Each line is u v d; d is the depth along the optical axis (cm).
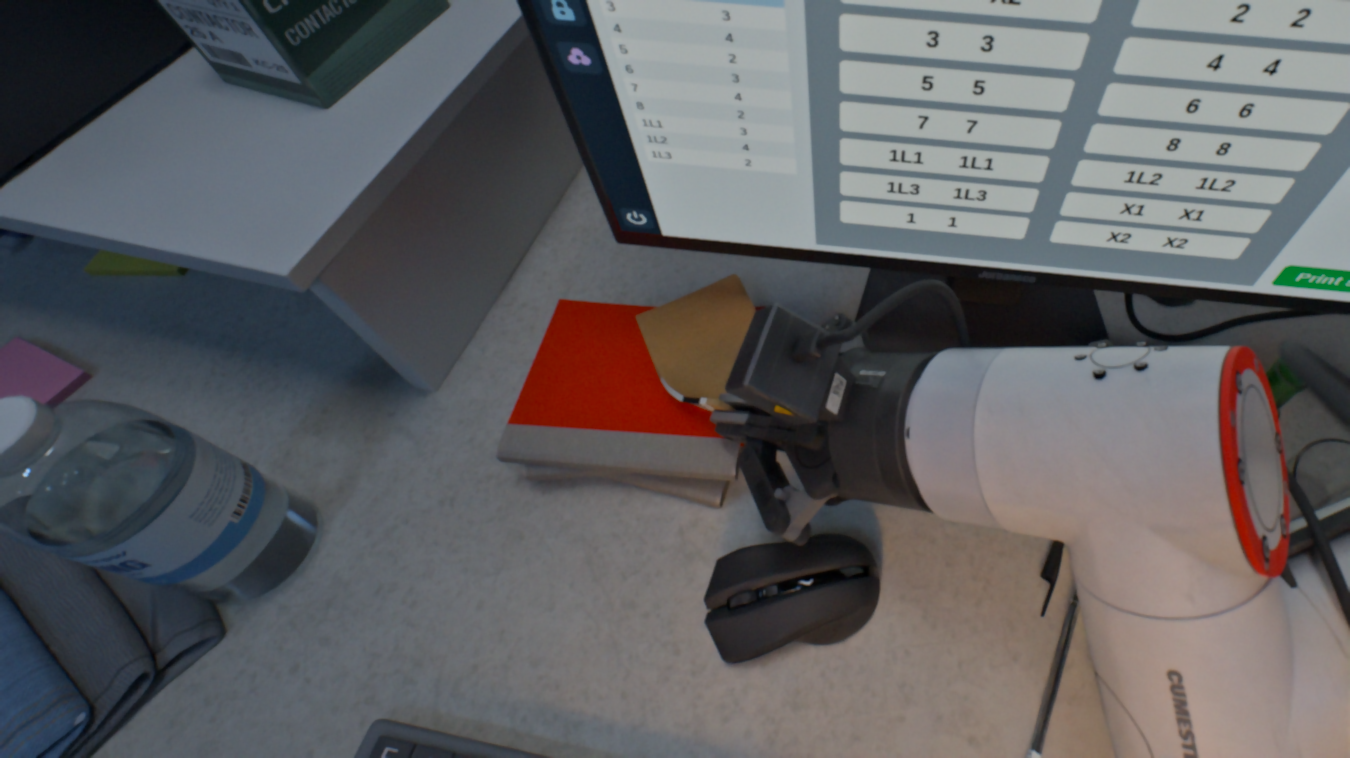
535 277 59.4
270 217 39.9
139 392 51.8
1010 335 55.5
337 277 41.9
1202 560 24.9
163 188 41.0
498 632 42.5
